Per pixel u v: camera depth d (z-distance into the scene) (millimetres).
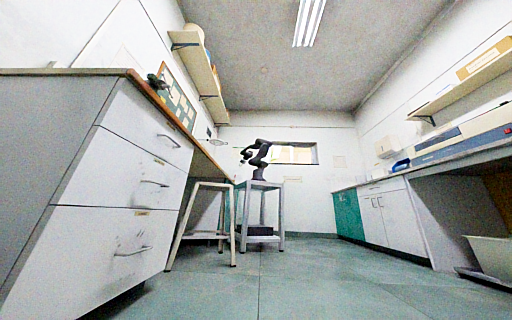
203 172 1543
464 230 1138
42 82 457
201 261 1059
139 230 538
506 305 649
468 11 1446
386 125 2363
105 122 406
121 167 458
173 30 1480
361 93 2837
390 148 2090
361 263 1164
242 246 1313
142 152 534
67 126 392
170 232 723
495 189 1200
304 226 2481
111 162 427
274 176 2814
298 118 3283
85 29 832
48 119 403
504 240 827
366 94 2855
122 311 513
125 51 1067
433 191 1250
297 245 1760
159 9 1371
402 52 2113
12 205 319
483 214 1174
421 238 1145
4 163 357
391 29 1862
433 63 1731
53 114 409
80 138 377
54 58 717
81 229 364
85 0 825
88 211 377
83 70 457
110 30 961
